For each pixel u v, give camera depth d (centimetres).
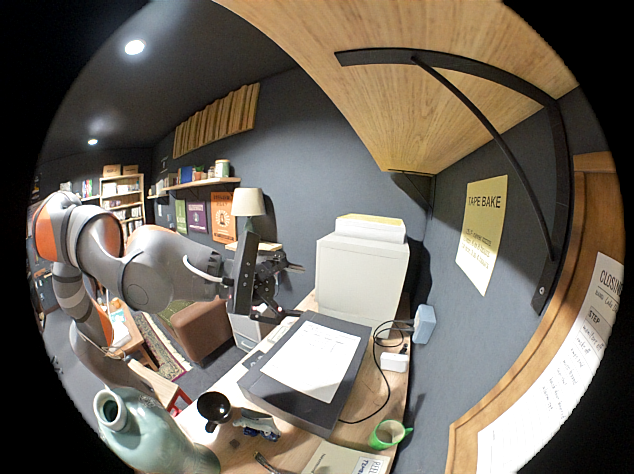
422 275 88.8
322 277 73.8
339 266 69.8
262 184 137.2
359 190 110.8
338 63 13.2
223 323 135.6
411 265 108.9
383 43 8.9
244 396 38.1
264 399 32.6
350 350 52.4
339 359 48.6
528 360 7.3
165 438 6.9
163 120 139.4
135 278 15.2
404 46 8.6
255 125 127.1
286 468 18.8
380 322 68.7
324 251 70.7
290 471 18.0
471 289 30.1
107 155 130.2
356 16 5.9
